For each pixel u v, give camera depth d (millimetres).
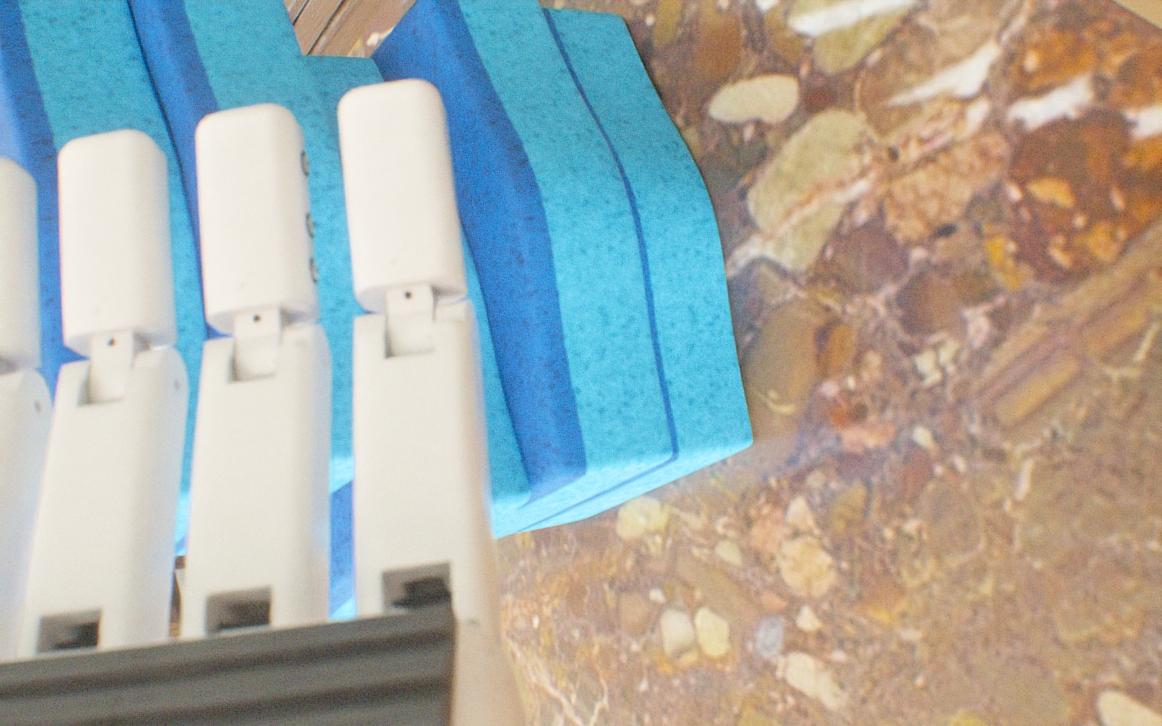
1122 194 200
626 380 245
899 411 241
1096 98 201
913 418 238
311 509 154
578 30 279
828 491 257
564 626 333
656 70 284
